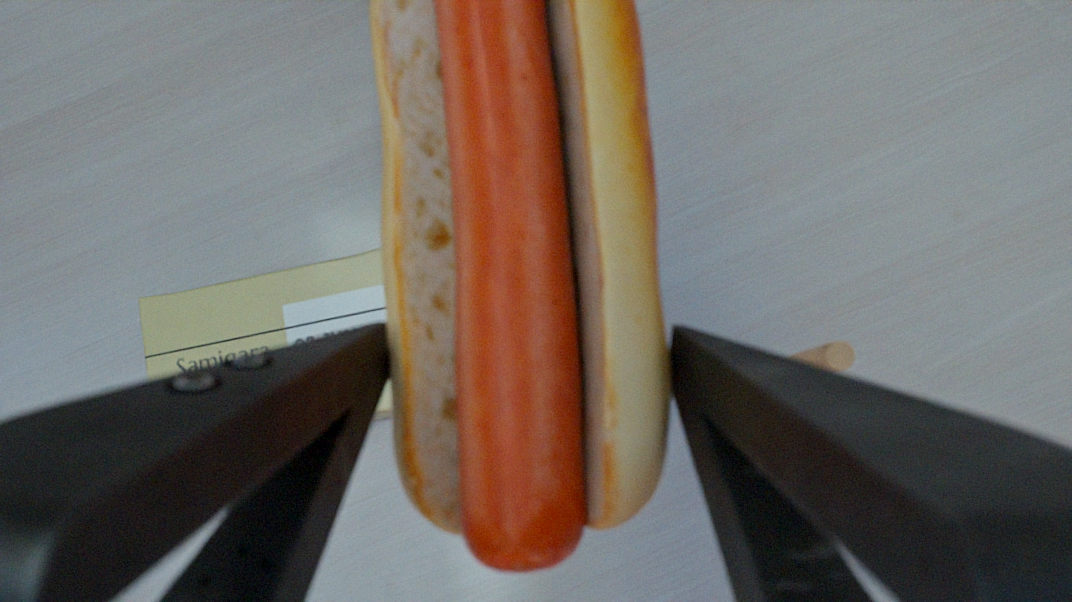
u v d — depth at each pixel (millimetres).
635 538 317
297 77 355
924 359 321
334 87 353
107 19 364
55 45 364
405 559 322
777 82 341
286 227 345
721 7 347
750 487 100
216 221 347
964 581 51
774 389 85
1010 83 335
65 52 363
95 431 68
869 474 63
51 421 70
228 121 354
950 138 333
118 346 342
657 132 341
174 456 65
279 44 357
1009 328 320
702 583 313
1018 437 68
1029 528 52
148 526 62
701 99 342
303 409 92
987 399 317
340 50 355
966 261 325
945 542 53
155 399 78
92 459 61
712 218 334
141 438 67
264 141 351
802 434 75
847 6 344
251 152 351
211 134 353
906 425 72
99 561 56
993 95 334
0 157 358
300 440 92
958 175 330
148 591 326
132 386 81
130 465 61
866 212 331
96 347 342
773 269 329
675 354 122
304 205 346
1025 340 319
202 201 349
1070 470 60
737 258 331
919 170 332
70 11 366
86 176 354
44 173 355
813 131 337
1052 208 326
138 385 82
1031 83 334
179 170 352
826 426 72
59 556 52
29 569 50
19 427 68
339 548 324
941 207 329
